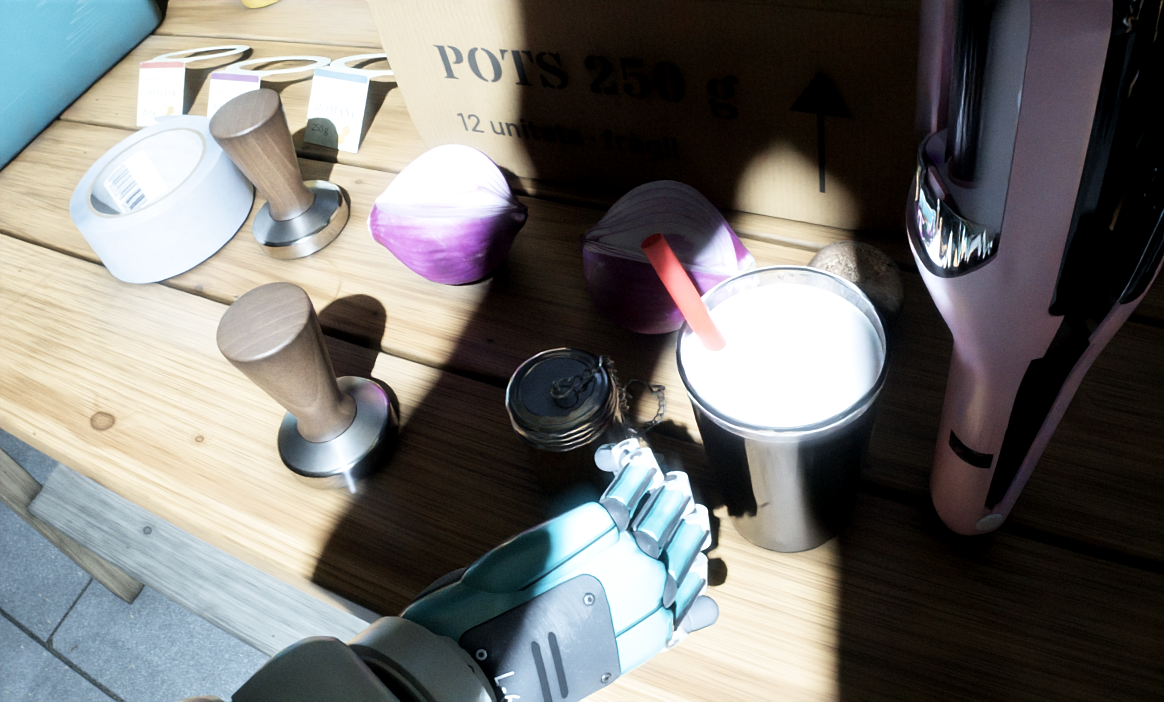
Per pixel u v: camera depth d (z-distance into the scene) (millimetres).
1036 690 299
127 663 1284
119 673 1275
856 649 325
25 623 1365
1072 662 302
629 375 429
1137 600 310
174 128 576
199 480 439
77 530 1108
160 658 1281
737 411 295
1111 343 385
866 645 325
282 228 527
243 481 434
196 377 487
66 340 533
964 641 317
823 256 409
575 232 500
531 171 530
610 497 242
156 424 470
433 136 545
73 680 1280
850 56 382
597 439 356
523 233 508
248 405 466
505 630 215
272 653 946
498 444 419
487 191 467
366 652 204
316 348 380
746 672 328
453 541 390
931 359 400
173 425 467
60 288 570
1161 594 309
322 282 516
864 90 392
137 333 522
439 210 458
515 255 497
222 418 463
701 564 274
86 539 1095
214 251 551
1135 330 386
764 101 420
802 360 303
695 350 314
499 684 212
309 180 559
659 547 246
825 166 434
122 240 520
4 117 685
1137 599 310
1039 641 310
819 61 391
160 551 1062
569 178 521
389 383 456
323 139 604
